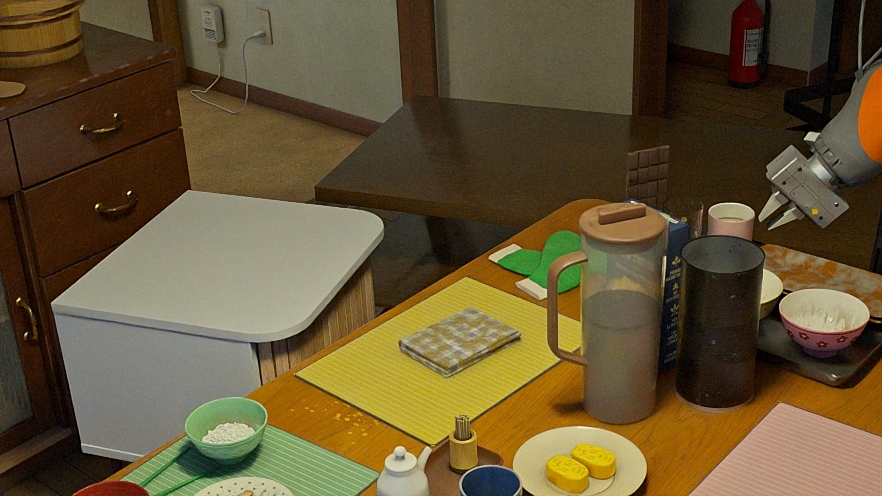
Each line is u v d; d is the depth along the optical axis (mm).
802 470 1512
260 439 1563
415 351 1764
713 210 1956
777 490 1482
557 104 3738
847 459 1527
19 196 2494
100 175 2600
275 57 4501
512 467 1548
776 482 1495
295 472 1554
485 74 3879
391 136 3160
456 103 3337
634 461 1522
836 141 1879
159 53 2621
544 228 2107
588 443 1564
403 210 2860
